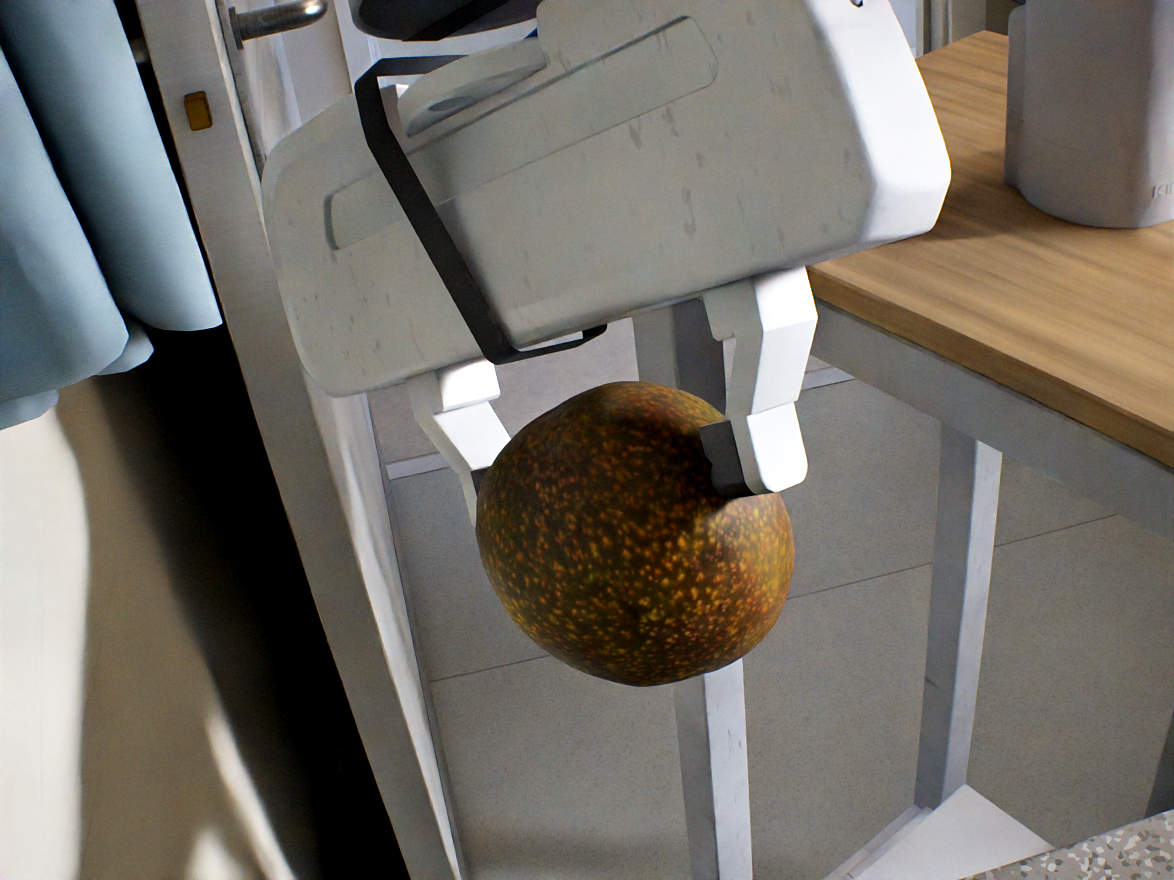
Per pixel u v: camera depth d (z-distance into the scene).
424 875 1.134
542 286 0.300
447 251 0.313
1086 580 1.721
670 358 0.742
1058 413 0.519
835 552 1.840
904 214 0.246
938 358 0.565
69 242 0.472
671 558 0.287
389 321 0.343
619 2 0.266
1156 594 1.678
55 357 0.495
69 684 0.631
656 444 0.290
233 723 0.998
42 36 0.440
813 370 2.228
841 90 0.236
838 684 1.634
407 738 1.032
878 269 0.597
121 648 0.740
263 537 1.349
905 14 3.127
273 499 1.477
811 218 0.245
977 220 0.626
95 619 0.702
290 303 0.368
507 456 0.305
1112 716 1.520
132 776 0.700
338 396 0.371
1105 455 0.506
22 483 0.627
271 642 1.256
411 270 0.332
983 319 0.551
